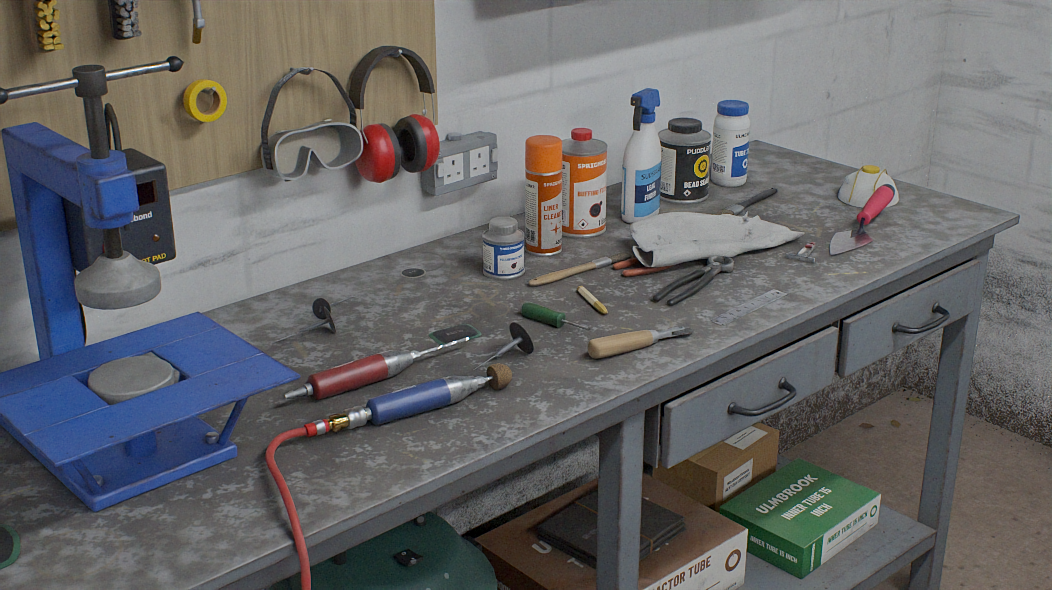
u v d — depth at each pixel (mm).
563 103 2557
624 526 2050
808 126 3119
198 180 2051
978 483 3343
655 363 1974
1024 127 3309
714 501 2841
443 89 2348
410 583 2062
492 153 2403
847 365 2318
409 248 2395
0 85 1803
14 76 1812
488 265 2265
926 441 3535
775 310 2146
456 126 2394
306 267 2264
